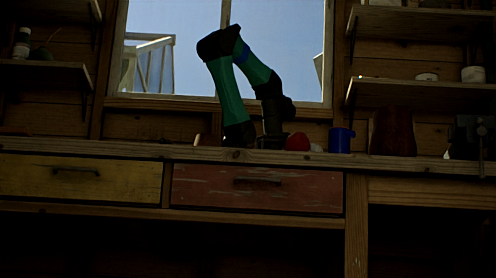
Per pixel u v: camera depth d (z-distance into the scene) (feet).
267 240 7.876
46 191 6.942
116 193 6.935
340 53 9.599
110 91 9.542
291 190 6.943
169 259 8.912
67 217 7.484
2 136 7.072
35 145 7.043
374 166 6.976
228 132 7.752
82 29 9.874
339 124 9.293
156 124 9.452
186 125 9.447
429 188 7.045
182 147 7.036
